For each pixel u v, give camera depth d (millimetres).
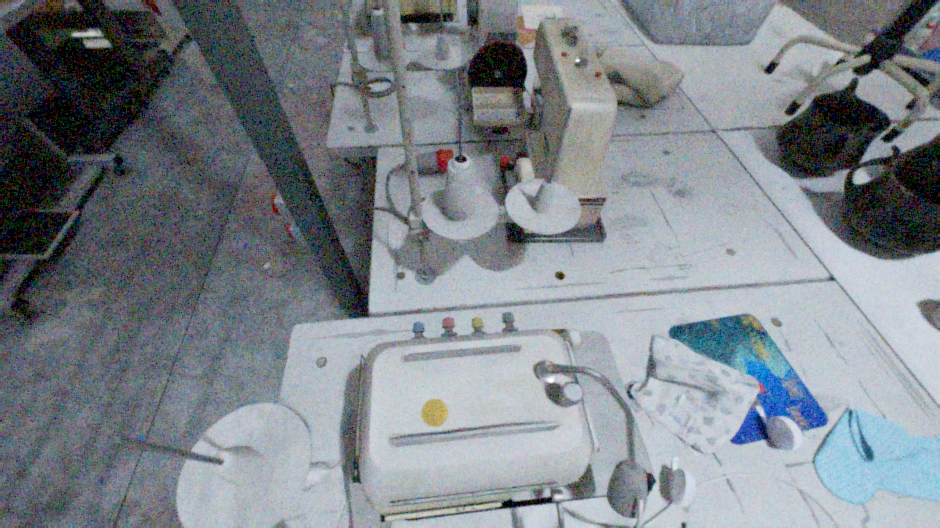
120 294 1640
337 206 1978
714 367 683
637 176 993
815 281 821
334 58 2896
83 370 1442
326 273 1365
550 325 731
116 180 2055
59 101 1956
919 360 718
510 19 952
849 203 875
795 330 736
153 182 2052
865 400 659
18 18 1566
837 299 781
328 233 1195
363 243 1836
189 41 3000
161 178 2072
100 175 2075
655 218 905
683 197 950
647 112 1170
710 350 705
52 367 1446
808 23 1612
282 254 1786
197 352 1494
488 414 366
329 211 1956
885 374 688
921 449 605
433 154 939
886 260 859
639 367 685
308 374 664
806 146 969
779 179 1016
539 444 352
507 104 919
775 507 562
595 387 557
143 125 2347
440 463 340
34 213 1739
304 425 433
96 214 1907
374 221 879
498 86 1020
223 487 397
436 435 329
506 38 961
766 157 1070
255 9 3380
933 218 761
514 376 389
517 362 398
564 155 708
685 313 753
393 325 723
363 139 1059
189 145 2244
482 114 907
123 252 1772
